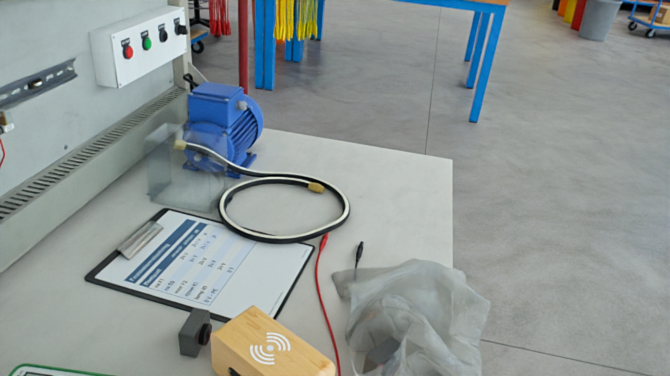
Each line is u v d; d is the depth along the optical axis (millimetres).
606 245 2337
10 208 810
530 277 2080
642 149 3379
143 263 827
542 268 2141
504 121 3600
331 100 3655
